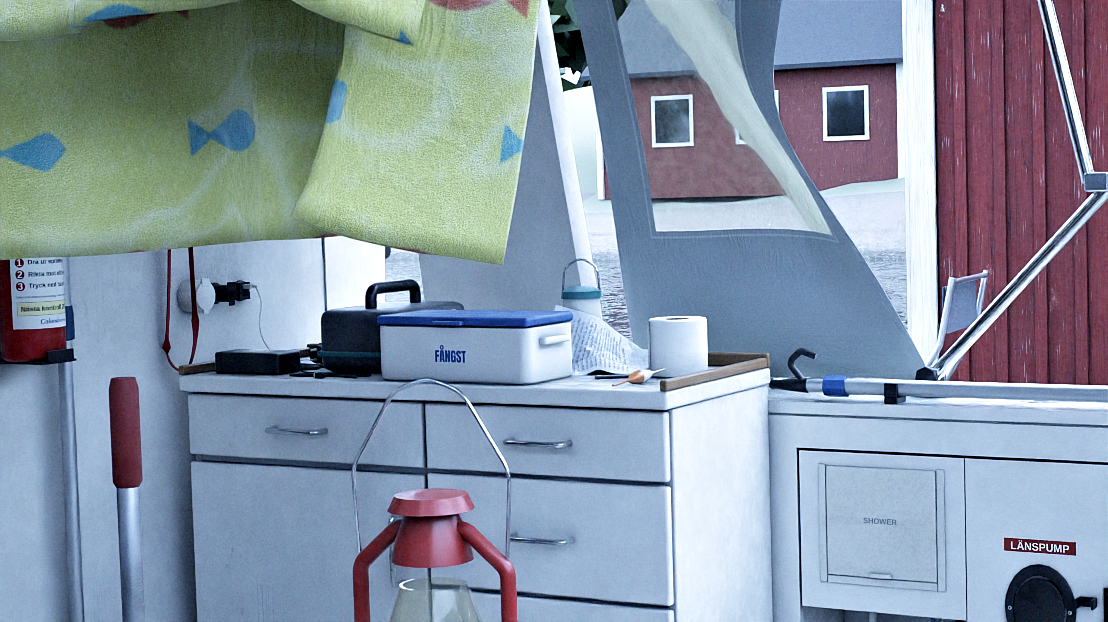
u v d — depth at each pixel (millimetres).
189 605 3774
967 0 7313
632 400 3176
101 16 905
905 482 3369
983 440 3299
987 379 7382
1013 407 3296
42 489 3442
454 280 4000
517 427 3302
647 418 3176
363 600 1644
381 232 902
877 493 3396
